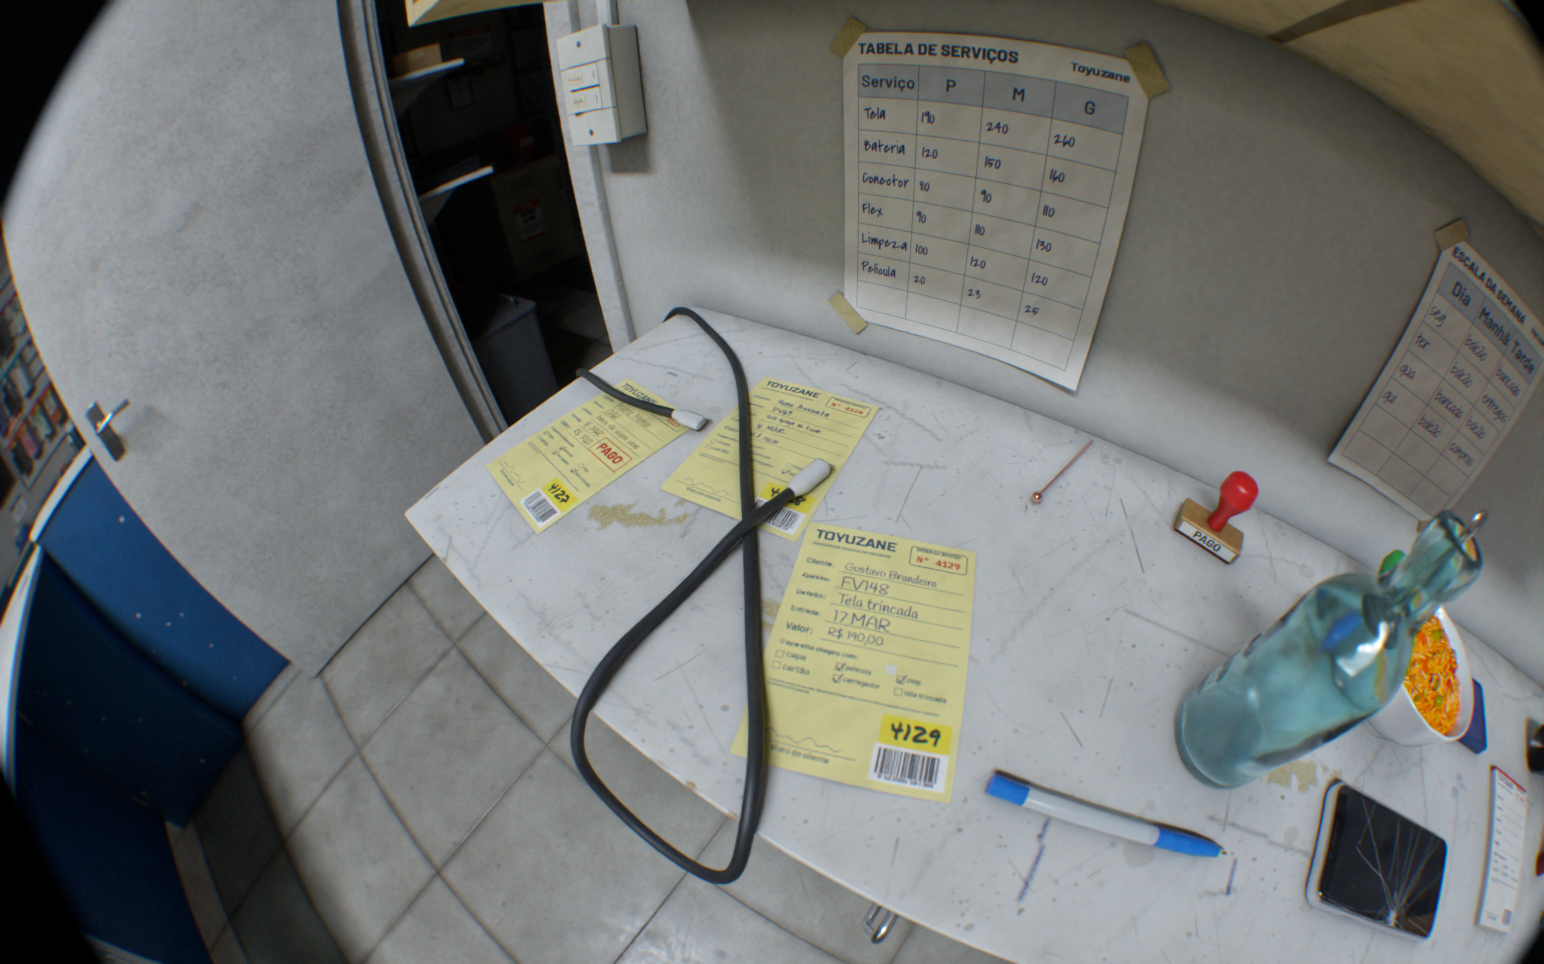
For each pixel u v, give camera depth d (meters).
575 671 0.239
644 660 0.246
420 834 0.786
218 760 0.690
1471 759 0.113
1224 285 0.242
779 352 0.451
